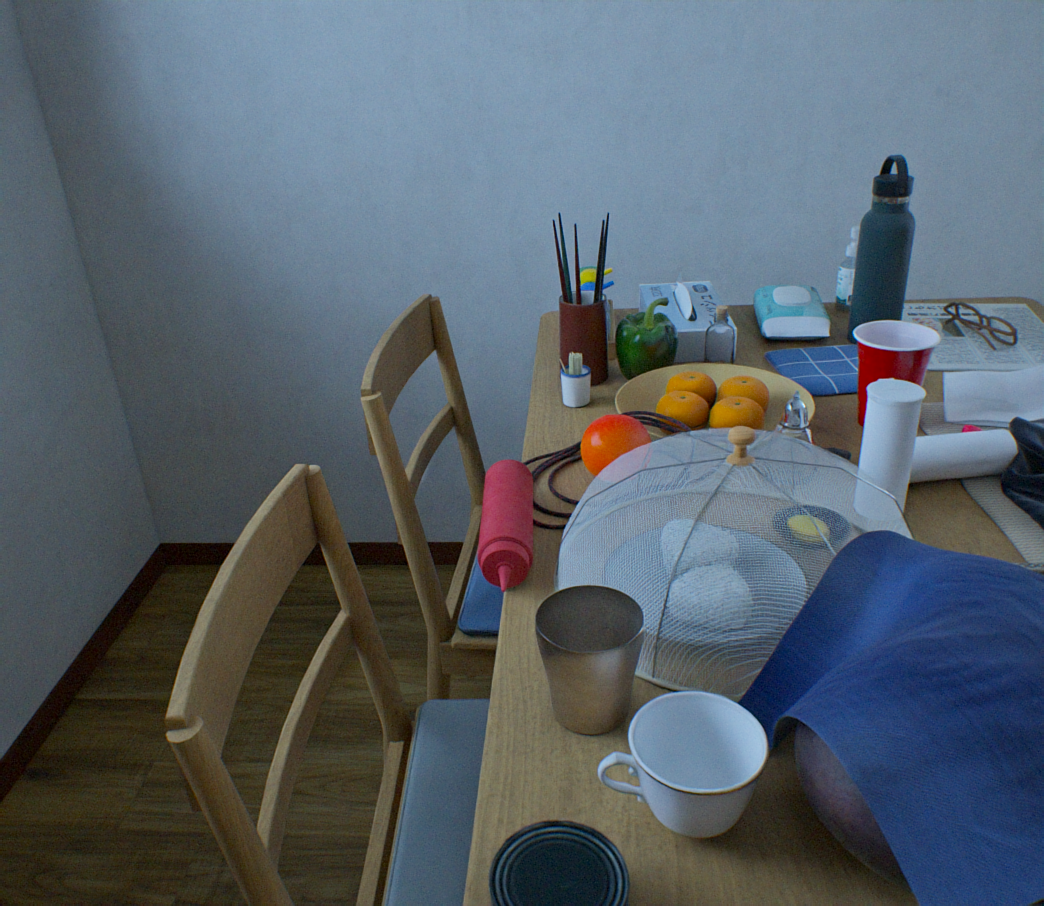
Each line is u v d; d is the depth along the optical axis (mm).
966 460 972
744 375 1166
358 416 1996
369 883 946
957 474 981
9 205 1650
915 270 1744
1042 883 466
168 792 1590
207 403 2015
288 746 865
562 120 1676
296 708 909
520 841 587
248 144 1747
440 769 1026
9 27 1658
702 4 1569
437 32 1626
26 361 1693
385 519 2114
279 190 1782
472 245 1799
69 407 1830
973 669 543
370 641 1053
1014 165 1643
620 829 626
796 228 1728
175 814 1546
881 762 513
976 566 663
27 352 1697
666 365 1266
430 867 913
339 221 1800
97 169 1795
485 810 648
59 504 1791
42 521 1735
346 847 1465
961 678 536
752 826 622
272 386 1981
